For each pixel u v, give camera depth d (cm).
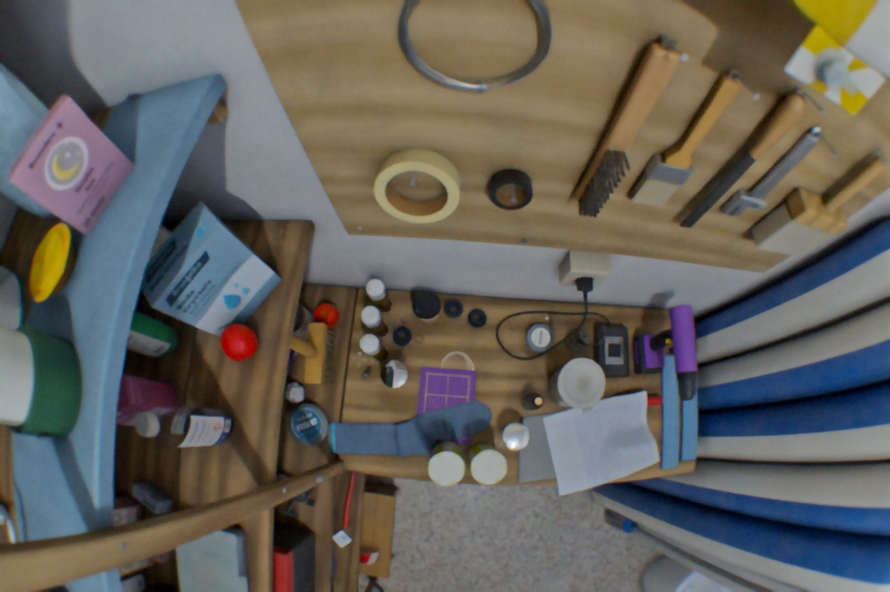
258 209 59.4
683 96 26.7
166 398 48.4
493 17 23.4
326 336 83.5
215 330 50.5
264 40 25.5
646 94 25.6
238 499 35.7
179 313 41.5
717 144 31.1
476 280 84.6
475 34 25.3
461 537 145.5
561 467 78.8
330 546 73.9
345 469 80.7
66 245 21.0
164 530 21.5
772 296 60.9
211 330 49.6
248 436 49.9
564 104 31.5
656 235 52.7
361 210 55.2
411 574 139.1
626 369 82.5
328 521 76.0
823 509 31.5
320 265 83.6
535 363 88.0
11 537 10.5
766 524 47.8
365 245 71.3
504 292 90.9
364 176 46.6
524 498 150.8
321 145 40.6
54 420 15.8
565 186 44.5
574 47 24.9
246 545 43.3
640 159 36.9
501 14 23.1
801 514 37.0
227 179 50.3
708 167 35.1
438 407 85.0
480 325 90.5
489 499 151.5
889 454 21.2
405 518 149.4
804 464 44.2
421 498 152.6
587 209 42.3
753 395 63.9
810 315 48.6
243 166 47.1
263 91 33.6
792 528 39.7
